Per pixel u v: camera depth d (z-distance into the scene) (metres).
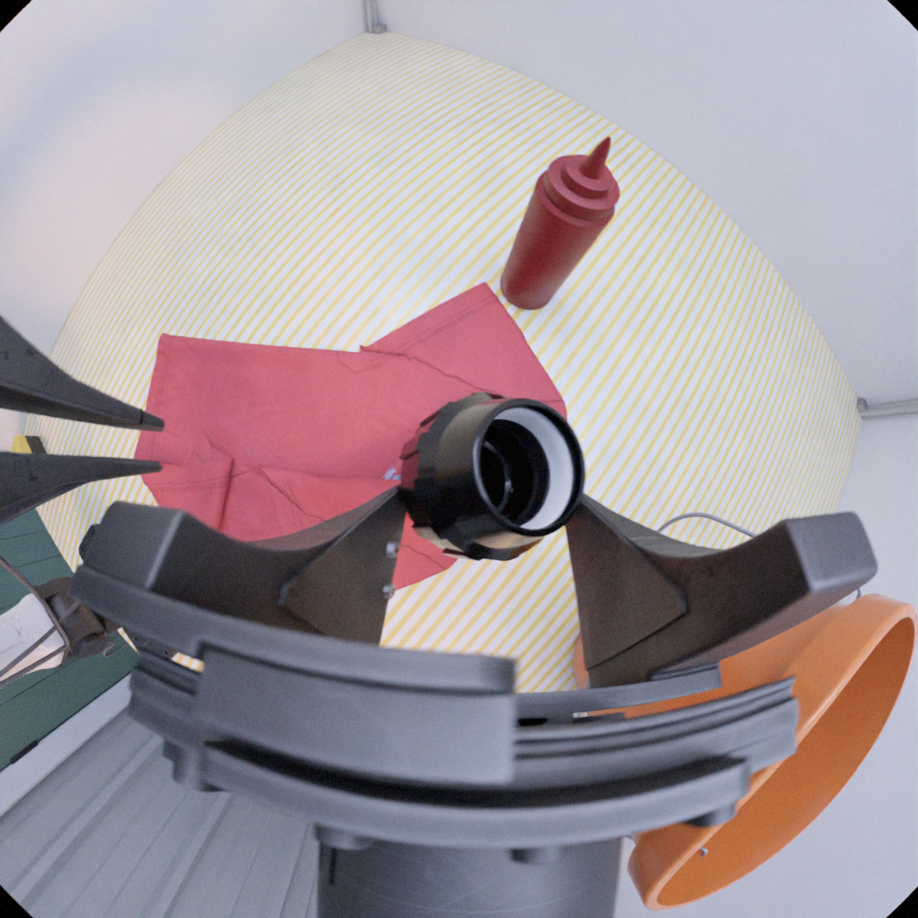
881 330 0.257
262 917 0.200
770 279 0.366
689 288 0.355
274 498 0.322
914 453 0.246
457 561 0.342
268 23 0.198
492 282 0.341
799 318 0.370
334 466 0.332
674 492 0.355
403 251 0.336
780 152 0.208
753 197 0.300
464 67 0.336
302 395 0.330
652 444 0.353
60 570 0.539
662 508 0.354
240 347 0.321
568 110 0.346
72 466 0.054
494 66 0.339
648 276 0.352
